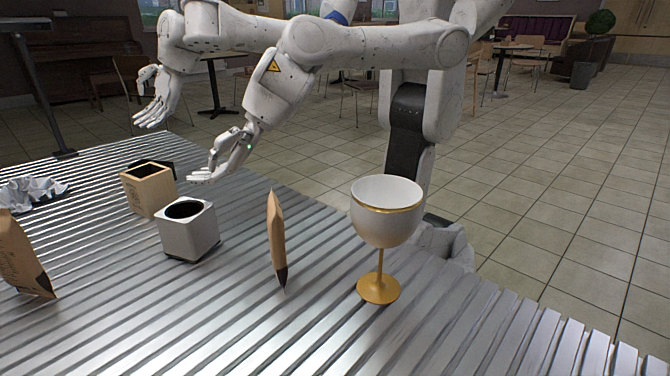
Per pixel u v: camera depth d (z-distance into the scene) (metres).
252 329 0.532
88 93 4.626
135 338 0.506
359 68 0.654
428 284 0.609
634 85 6.134
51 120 1.060
